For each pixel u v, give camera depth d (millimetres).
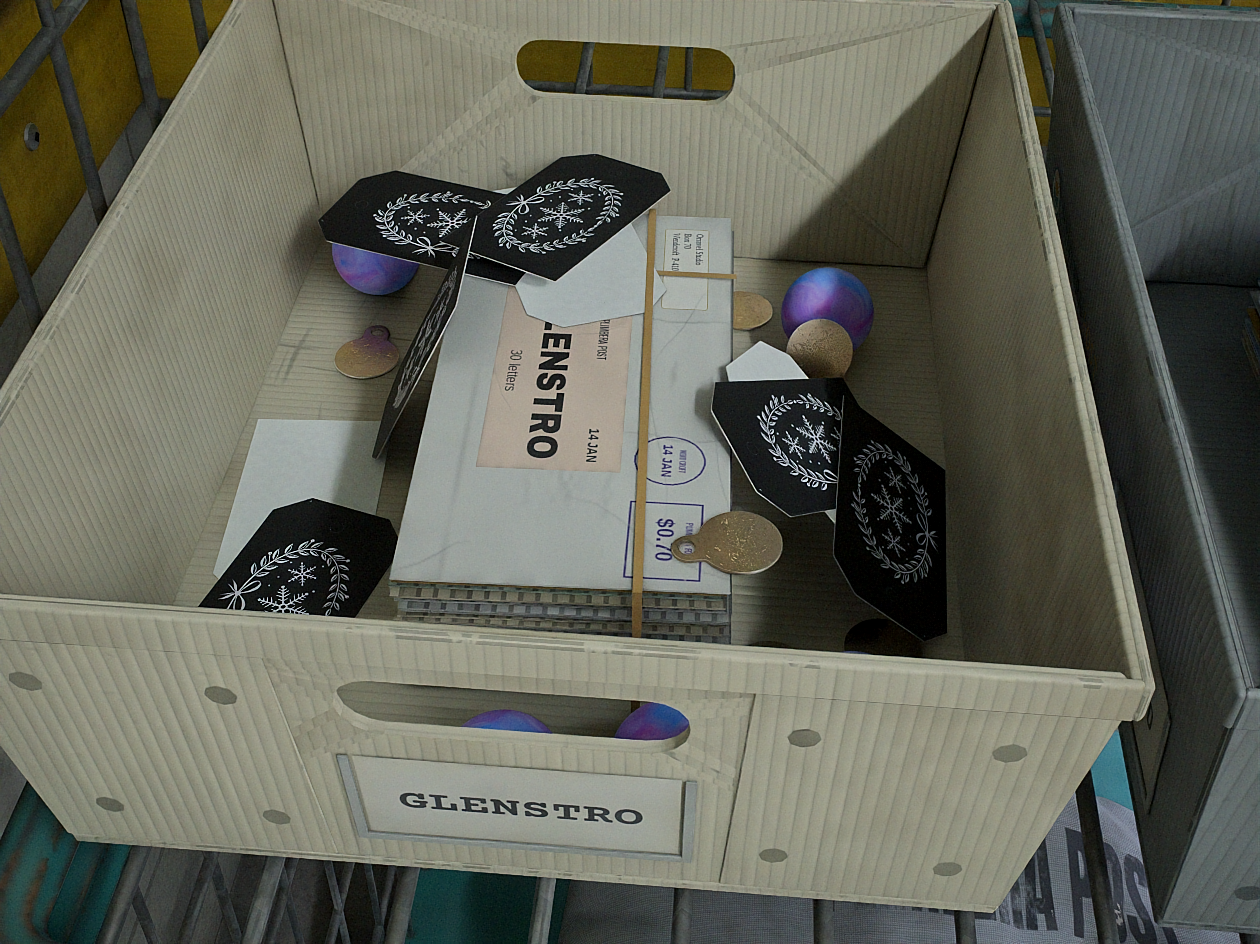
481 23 595
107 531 456
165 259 498
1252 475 555
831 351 577
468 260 548
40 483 417
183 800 415
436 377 502
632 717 434
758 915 959
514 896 1232
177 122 508
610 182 586
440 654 348
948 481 547
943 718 353
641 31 591
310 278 636
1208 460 561
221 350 544
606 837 412
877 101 601
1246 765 357
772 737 366
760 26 586
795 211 633
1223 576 362
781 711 357
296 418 571
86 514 443
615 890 1008
